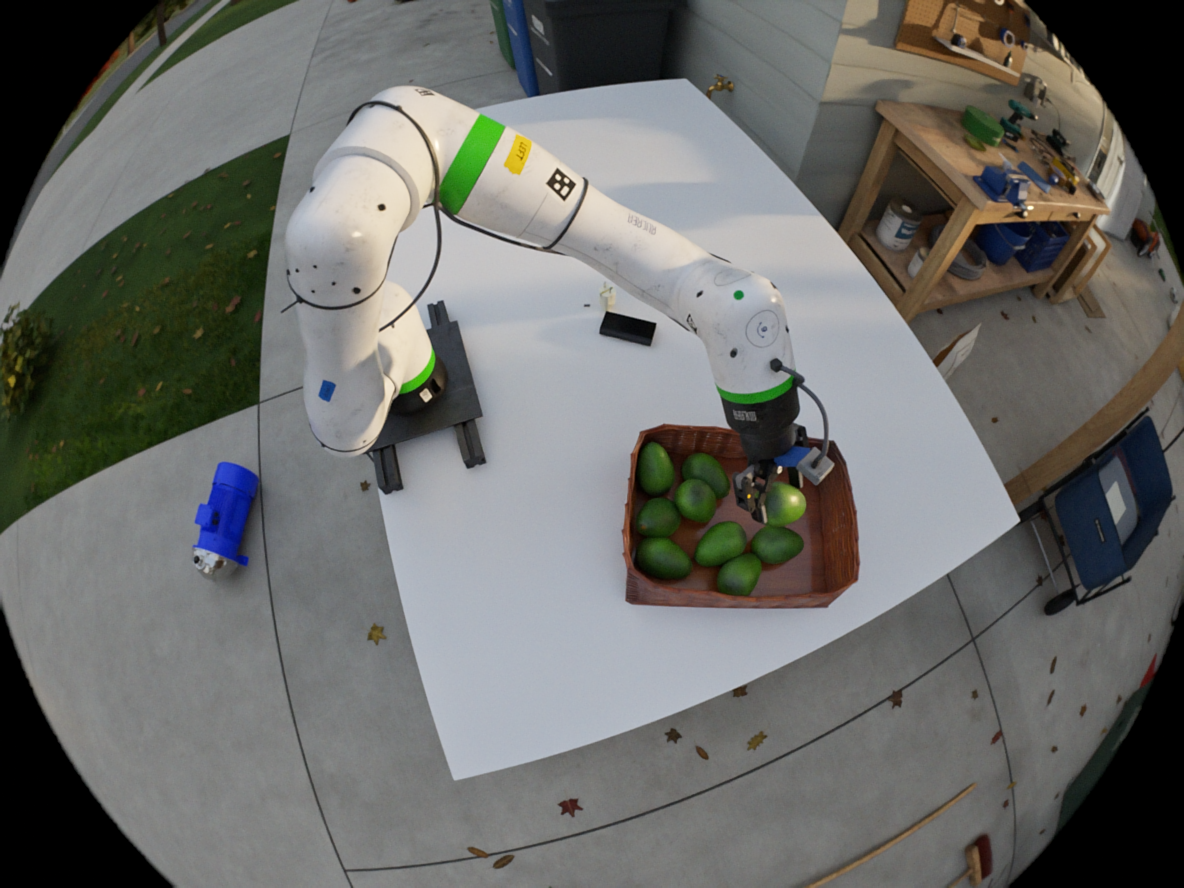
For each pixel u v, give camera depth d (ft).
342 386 1.993
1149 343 7.490
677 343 3.735
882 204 6.991
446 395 3.360
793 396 2.027
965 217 4.659
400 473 3.278
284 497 5.799
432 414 3.297
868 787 4.290
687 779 4.479
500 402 3.512
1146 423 4.458
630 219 2.001
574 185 1.865
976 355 6.853
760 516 2.391
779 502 2.406
